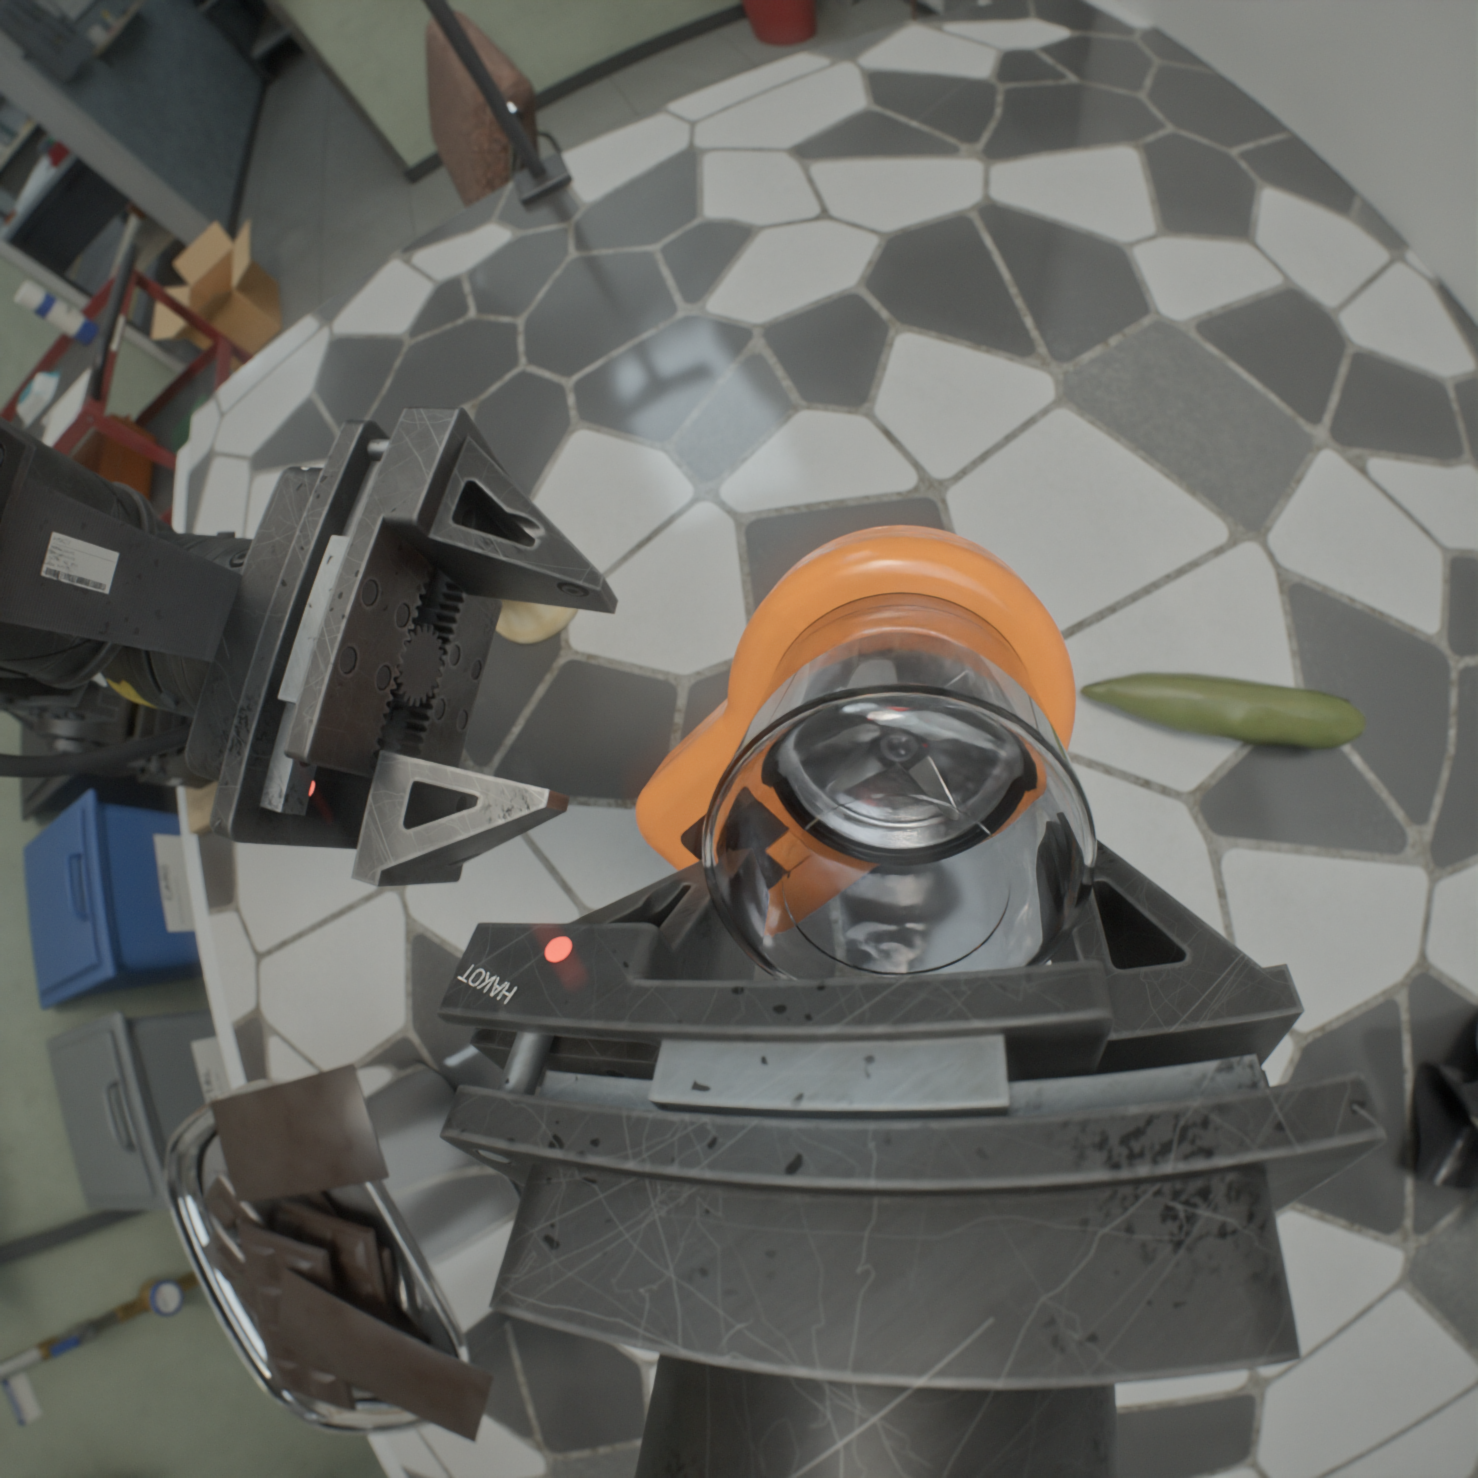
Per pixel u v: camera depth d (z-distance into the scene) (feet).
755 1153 0.197
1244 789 1.077
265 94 9.457
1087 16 1.464
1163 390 1.230
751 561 1.398
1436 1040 0.873
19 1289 2.050
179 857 3.603
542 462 1.586
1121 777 1.144
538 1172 0.221
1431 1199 0.804
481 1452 1.183
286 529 0.454
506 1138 0.221
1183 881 1.082
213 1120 1.093
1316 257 1.167
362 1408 0.912
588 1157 0.209
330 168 7.365
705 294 1.564
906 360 1.391
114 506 0.406
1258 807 1.064
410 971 1.443
